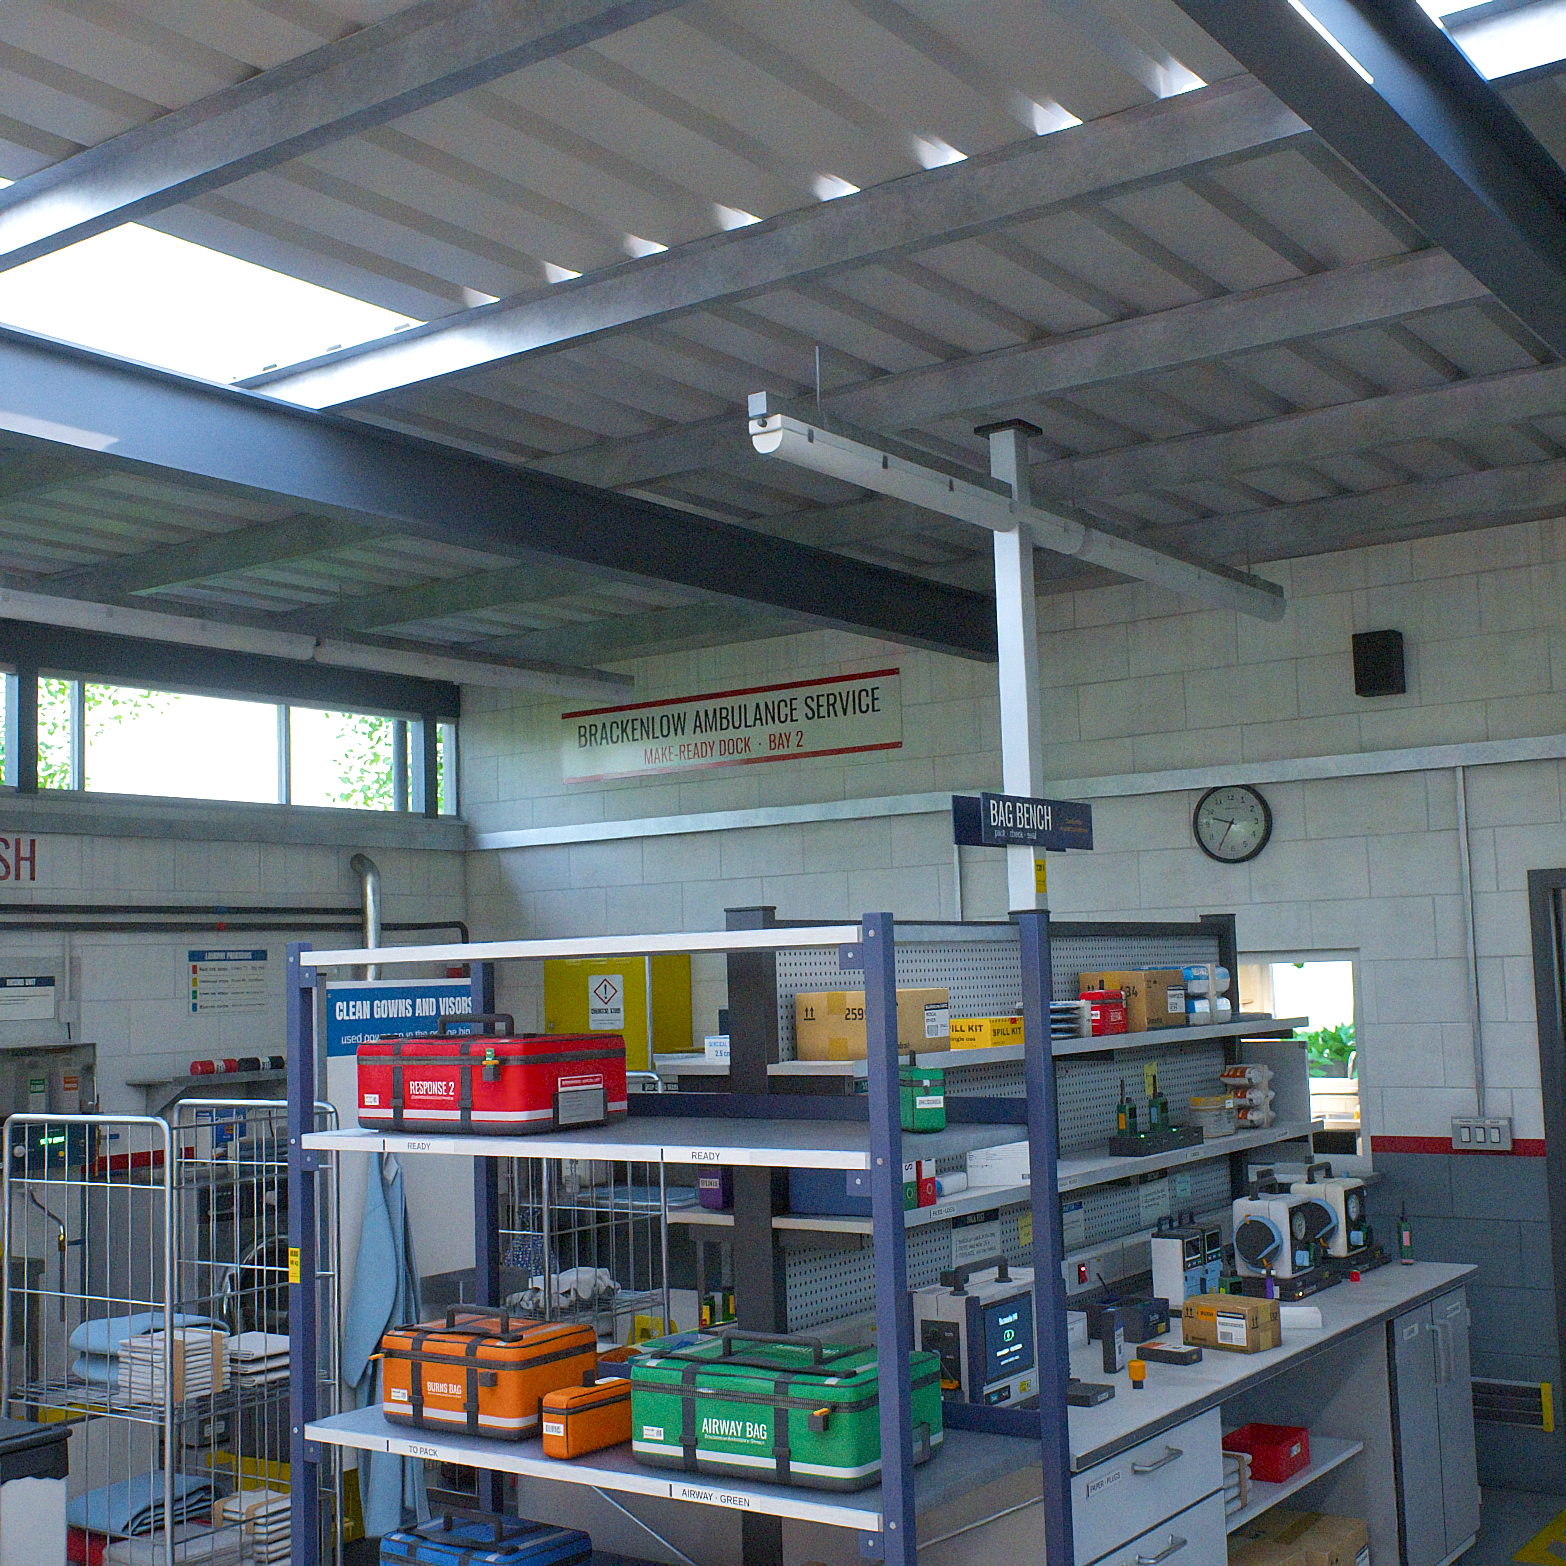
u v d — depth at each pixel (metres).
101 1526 5.379
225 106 3.611
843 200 4.144
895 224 4.114
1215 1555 4.269
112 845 8.056
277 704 8.904
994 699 8.034
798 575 6.880
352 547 6.653
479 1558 3.841
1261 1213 5.375
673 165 3.955
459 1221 6.194
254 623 6.876
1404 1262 5.852
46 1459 5.119
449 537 5.486
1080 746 7.795
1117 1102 5.627
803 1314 4.303
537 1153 3.732
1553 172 3.736
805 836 8.538
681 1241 8.801
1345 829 7.156
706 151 3.893
